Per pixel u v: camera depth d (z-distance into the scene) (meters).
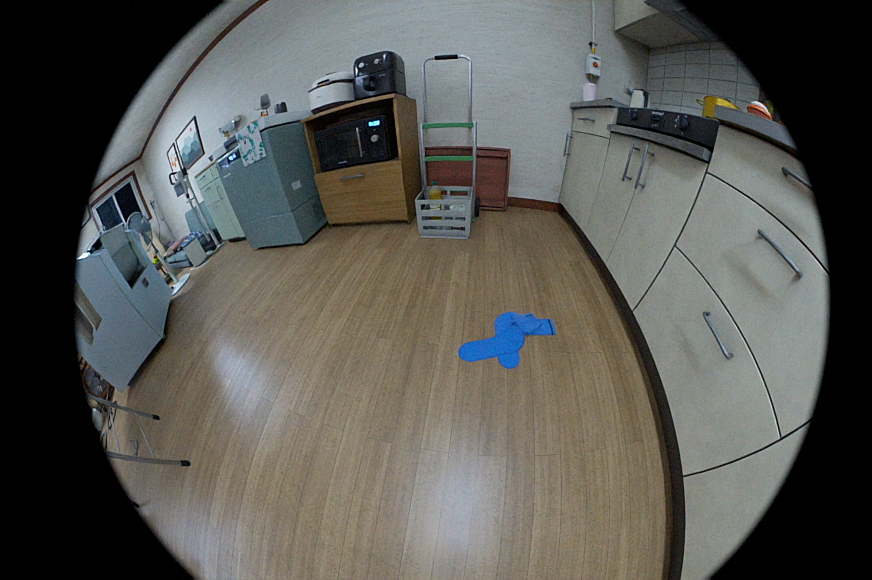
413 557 0.271
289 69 0.718
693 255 0.351
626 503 0.299
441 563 0.262
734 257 0.211
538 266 0.996
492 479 0.417
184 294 0.964
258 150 0.713
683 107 0.413
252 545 0.176
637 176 0.511
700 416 0.262
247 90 0.730
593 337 0.699
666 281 0.469
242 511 0.245
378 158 1.003
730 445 0.138
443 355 0.677
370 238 1.221
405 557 0.269
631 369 0.590
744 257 0.180
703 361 0.298
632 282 0.651
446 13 0.539
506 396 0.575
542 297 0.849
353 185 1.123
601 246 0.880
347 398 0.568
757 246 0.138
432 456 0.464
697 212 0.312
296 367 0.629
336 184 1.117
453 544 0.300
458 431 0.511
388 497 0.382
